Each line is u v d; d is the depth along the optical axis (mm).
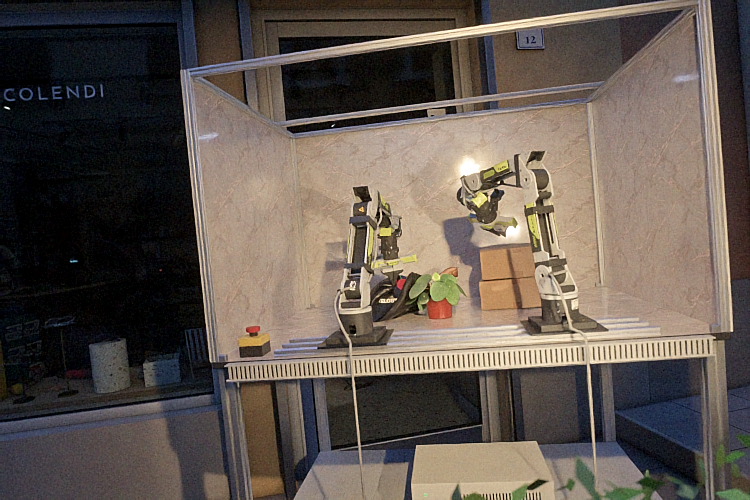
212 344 1370
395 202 2245
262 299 1783
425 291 1817
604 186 2026
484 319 1637
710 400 1207
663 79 1419
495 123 2167
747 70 2837
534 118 2144
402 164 2232
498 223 1635
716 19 2834
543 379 2631
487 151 2178
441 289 1667
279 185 2080
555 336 1253
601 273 2119
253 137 1830
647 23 2746
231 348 1500
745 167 2891
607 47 2700
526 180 1358
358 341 1330
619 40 2714
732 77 2862
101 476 2249
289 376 1311
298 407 2514
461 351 1258
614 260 1982
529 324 1365
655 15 2755
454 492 651
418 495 1567
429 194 2222
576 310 1288
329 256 2299
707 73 1163
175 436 2309
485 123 2173
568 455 2032
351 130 2236
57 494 2215
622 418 2613
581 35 2669
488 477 1565
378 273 2272
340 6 2487
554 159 2141
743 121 2883
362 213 1512
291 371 1310
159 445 2296
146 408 2376
